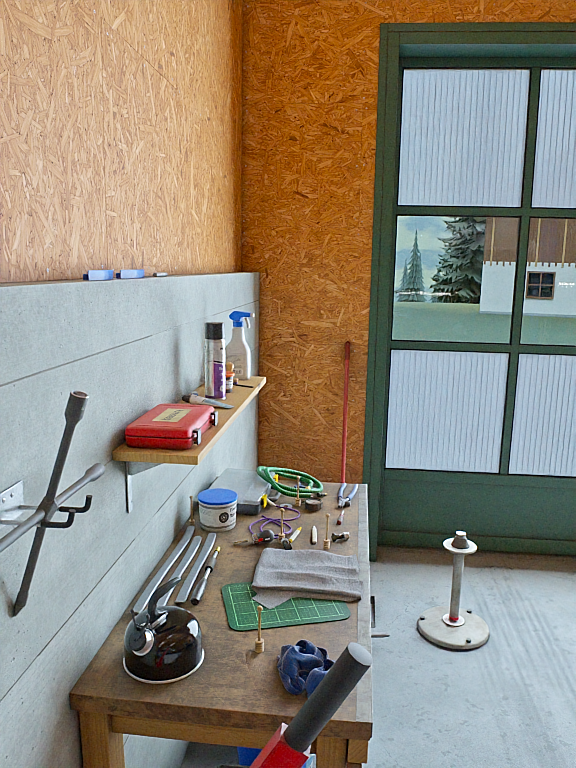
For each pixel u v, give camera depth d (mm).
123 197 1635
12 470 970
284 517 2066
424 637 2820
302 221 3233
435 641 2757
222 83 2701
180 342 1881
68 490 1014
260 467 2346
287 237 3258
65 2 1262
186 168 2209
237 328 2218
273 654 1330
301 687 1215
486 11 2941
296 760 690
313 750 1199
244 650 1342
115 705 1183
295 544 1866
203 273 2518
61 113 1275
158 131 1888
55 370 1101
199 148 2371
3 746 960
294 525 2004
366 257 3232
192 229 2323
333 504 2187
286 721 1146
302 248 3260
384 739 2192
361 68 3056
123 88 1597
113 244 1583
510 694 2434
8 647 973
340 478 3480
